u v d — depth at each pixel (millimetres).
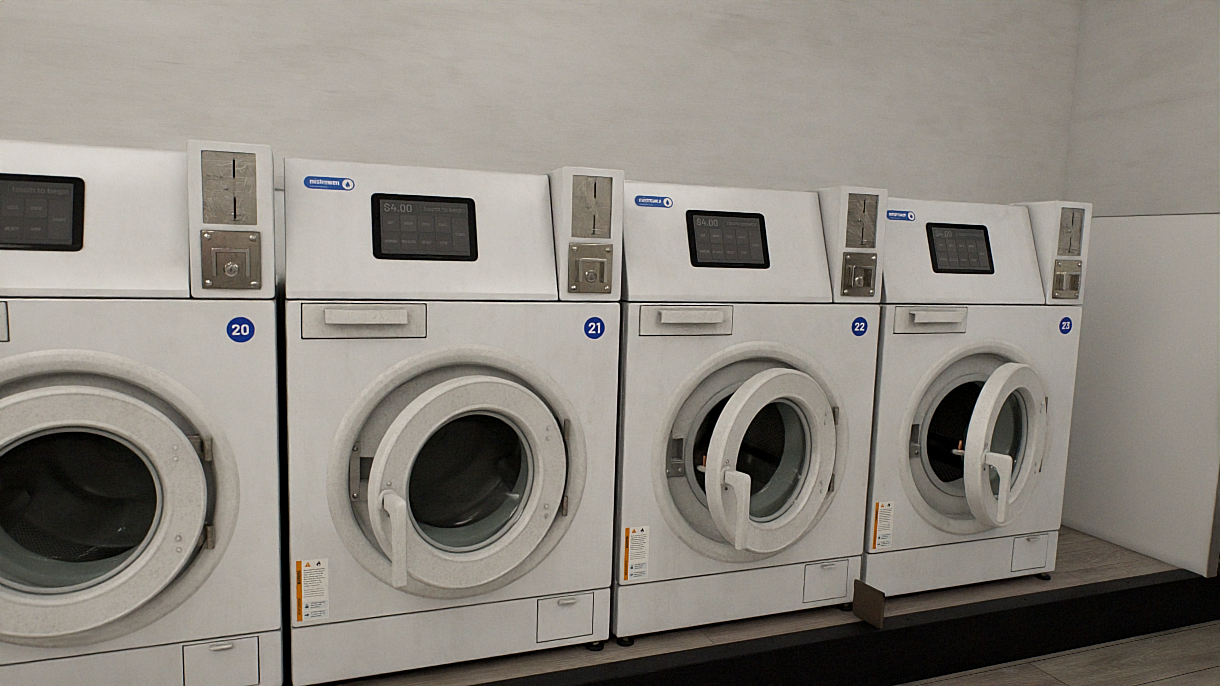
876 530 2141
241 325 1529
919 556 2212
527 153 2542
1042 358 2280
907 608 2173
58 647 1485
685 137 2728
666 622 1949
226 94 2223
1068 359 2317
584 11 2551
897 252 2104
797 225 2009
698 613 1979
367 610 1682
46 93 2077
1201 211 2858
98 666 1517
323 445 1609
